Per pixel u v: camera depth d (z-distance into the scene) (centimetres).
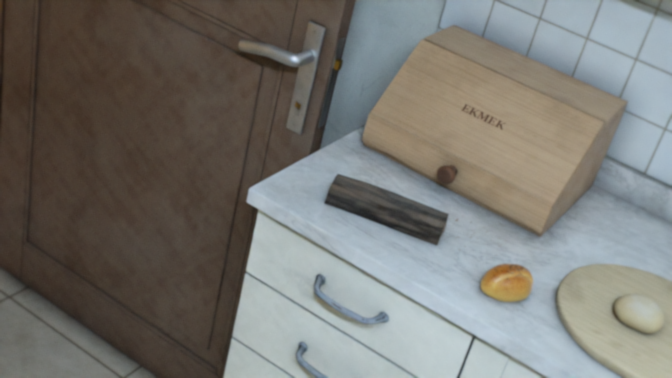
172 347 232.6
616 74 176.7
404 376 155.7
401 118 172.3
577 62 180.2
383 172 171.4
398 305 151.0
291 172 164.3
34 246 250.5
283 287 164.0
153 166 213.5
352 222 155.2
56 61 219.2
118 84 210.4
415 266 148.6
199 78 196.2
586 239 167.3
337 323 159.9
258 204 157.2
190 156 205.8
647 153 178.8
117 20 203.5
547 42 182.0
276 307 166.7
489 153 166.0
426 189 169.7
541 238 164.2
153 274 227.0
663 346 142.4
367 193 156.9
